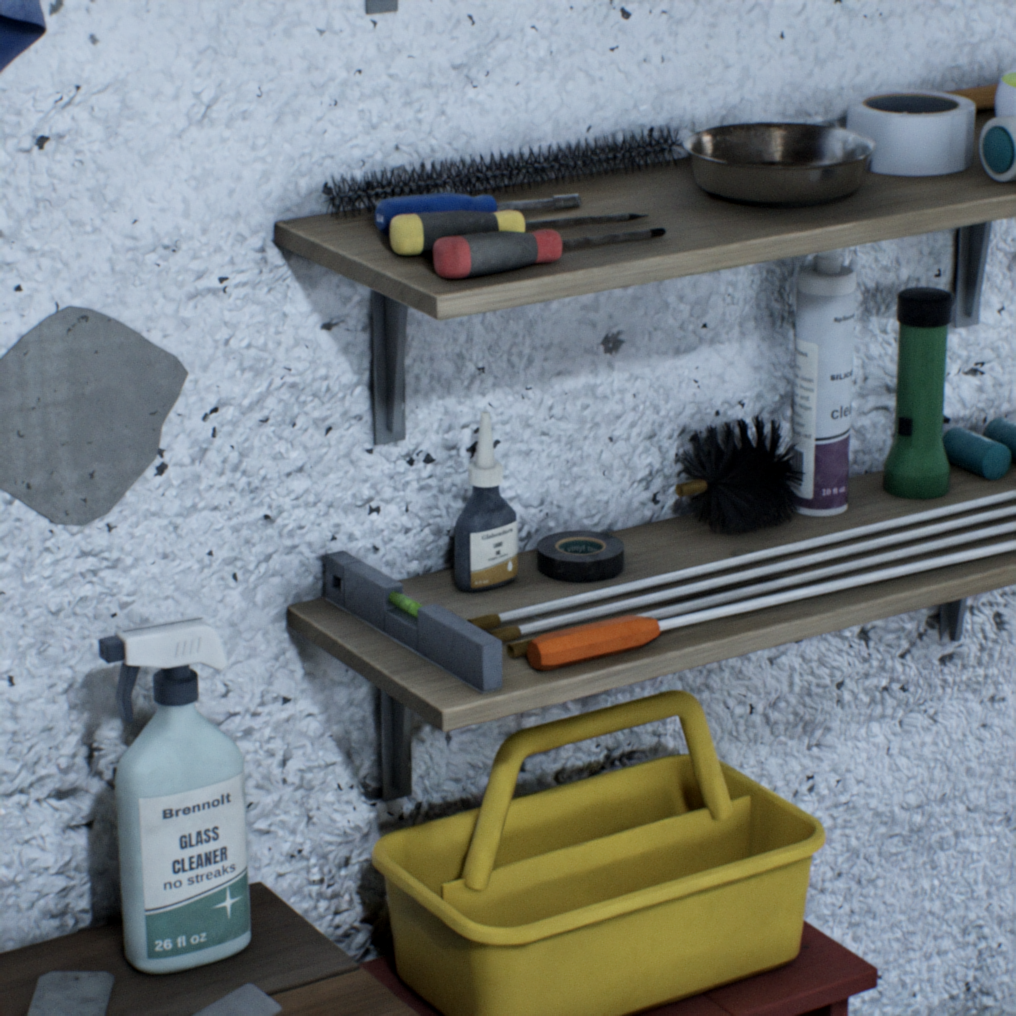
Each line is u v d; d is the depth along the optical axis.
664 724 2.645
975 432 2.749
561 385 2.483
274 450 2.351
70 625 2.301
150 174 2.219
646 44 2.417
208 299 2.276
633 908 2.355
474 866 2.384
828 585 2.390
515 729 2.566
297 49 2.248
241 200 2.265
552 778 2.598
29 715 2.304
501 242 2.120
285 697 2.429
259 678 2.410
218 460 2.324
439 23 2.305
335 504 2.399
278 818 2.458
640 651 2.298
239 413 2.323
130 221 2.220
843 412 2.550
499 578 2.419
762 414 2.608
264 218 2.280
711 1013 2.428
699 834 2.510
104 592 2.308
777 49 2.485
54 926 2.374
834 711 2.749
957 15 2.578
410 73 2.306
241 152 2.253
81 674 2.323
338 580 2.388
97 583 2.301
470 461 2.456
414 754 2.517
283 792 2.451
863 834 2.814
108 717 2.347
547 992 2.353
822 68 2.520
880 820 2.823
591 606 2.385
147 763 2.232
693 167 2.325
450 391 2.425
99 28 2.164
